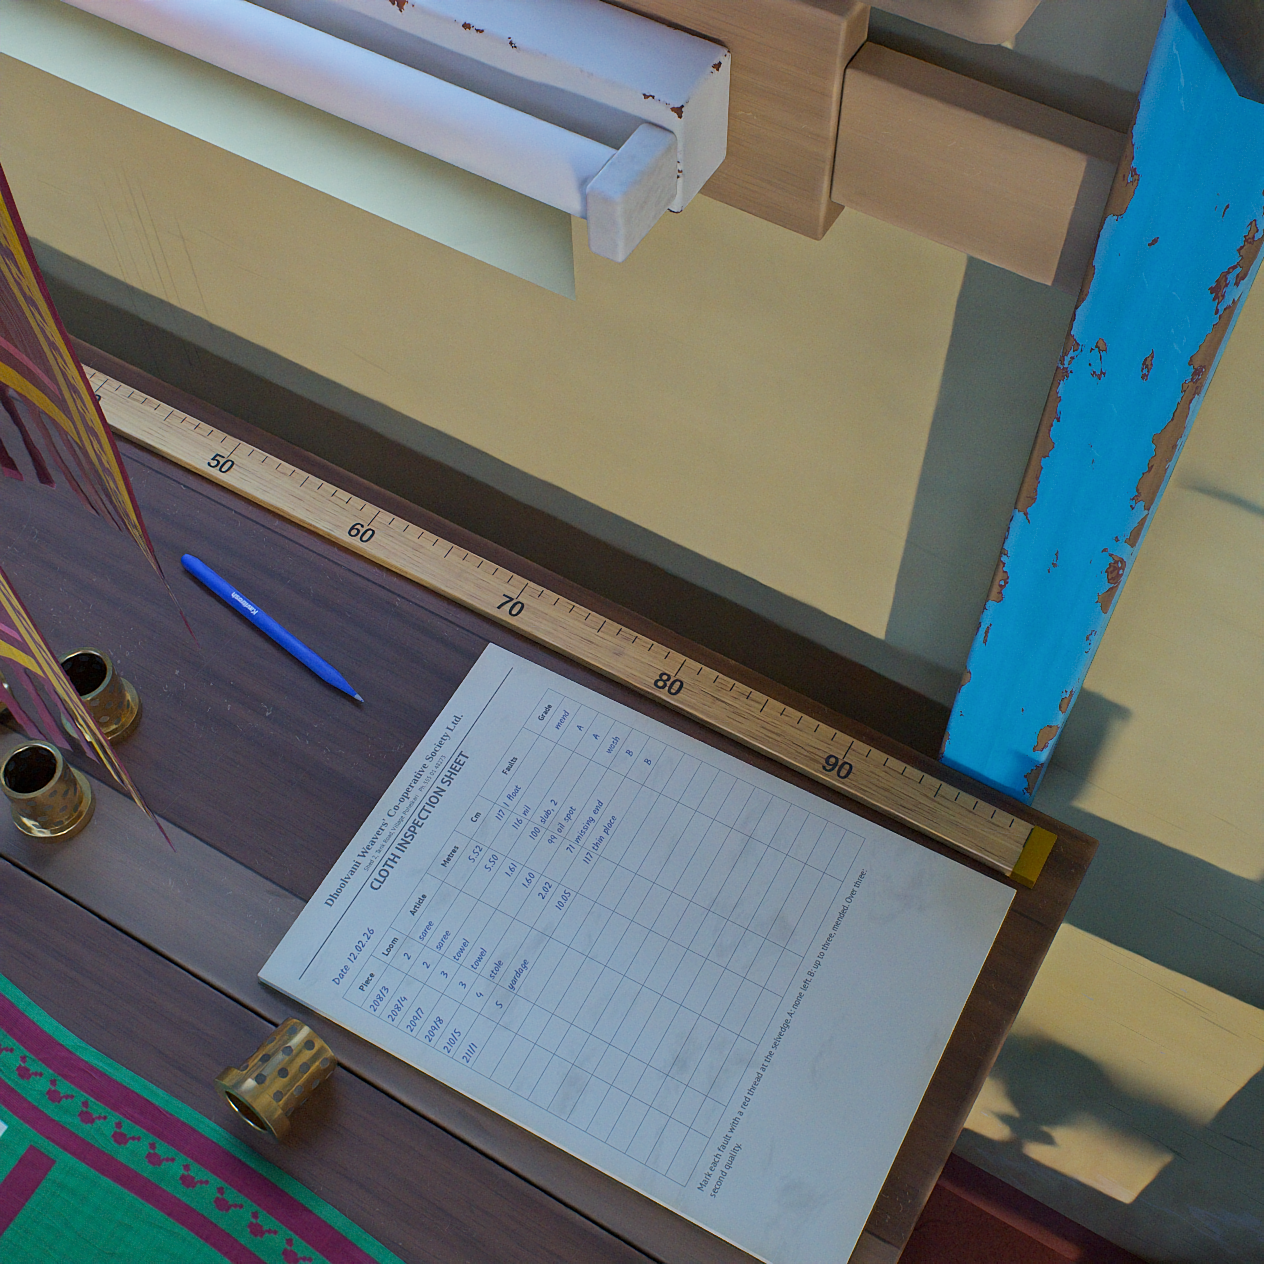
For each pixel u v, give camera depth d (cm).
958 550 79.3
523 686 86.4
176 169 90.5
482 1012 76.9
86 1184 73.6
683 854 81.2
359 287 89.7
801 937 78.8
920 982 77.5
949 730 82.1
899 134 57.1
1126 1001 104.9
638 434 86.2
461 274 83.8
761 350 75.8
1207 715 78.7
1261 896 87.8
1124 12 53.5
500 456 95.3
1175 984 99.9
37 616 90.0
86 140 93.2
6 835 83.0
